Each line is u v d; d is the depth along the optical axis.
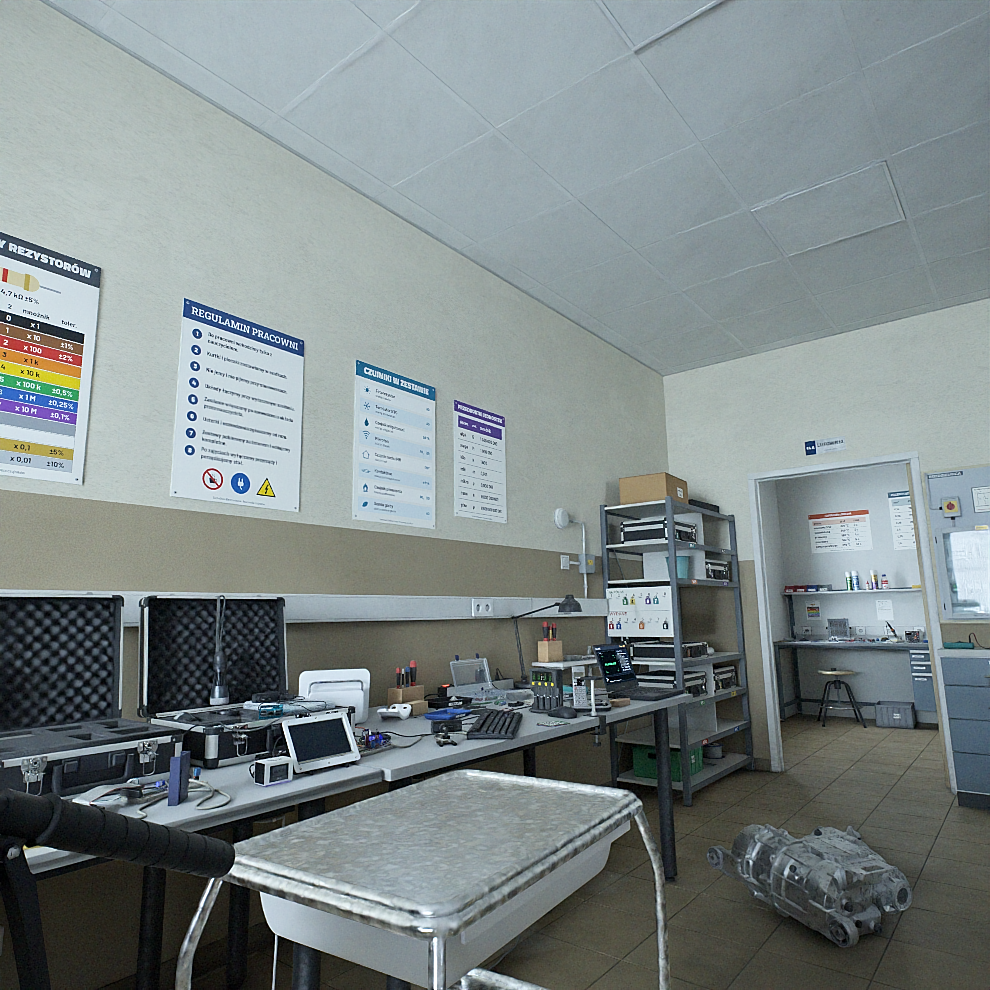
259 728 1.668
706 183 3.092
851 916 2.305
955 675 3.859
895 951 2.218
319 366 2.815
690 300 4.247
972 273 3.968
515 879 0.864
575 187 3.106
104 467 2.107
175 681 1.985
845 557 7.245
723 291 4.140
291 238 2.782
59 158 2.114
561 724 2.224
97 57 2.246
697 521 4.662
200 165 2.496
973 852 3.101
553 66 2.417
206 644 2.086
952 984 2.019
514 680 3.578
